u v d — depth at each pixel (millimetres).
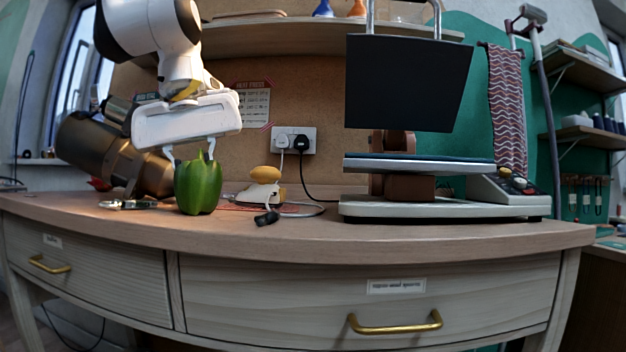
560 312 283
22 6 795
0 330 447
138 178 443
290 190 791
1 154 771
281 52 788
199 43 405
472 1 841
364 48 421
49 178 783
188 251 256
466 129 824
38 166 782
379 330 242
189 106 386
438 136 821
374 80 461
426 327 243
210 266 277
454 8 837
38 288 389
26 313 285
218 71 812
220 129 407
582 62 651
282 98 814
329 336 278
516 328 283
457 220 396
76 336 750
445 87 458
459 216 341
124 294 273
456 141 822
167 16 283
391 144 601
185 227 262
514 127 593
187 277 276
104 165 410
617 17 977
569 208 775
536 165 828
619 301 388
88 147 391
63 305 767
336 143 814
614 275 429
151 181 465
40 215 250
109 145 415
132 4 259
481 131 825
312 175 810
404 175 415
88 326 769
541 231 270
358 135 816
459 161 355
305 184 794
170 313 277
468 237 264
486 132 826
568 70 741
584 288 533
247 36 676
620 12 914
